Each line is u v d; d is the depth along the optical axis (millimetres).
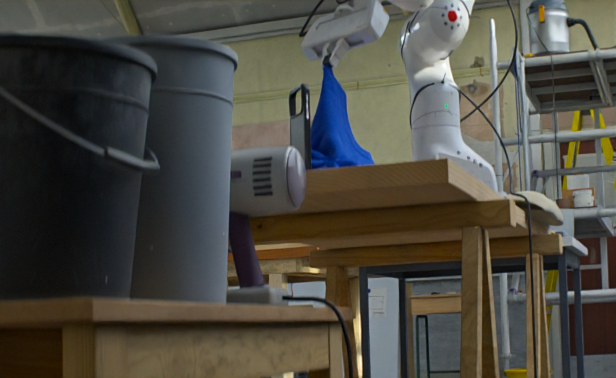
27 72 1046
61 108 1058
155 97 1329
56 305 962
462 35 2251
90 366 967
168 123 1333
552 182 9900
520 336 9894
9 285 1046
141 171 1126
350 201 1903
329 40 2031
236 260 1638
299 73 10885
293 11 10889
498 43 10207
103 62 1087
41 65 1050
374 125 10563
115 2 11130
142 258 1317
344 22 2025
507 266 3849
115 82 1100
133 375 1037
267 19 11019
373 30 1961
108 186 1097
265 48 11039
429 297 8253
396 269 3454
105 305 971
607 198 9756
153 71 1171
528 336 2694
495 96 7263
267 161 1609
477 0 10237
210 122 1371
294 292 8715
